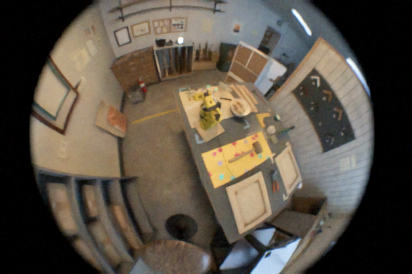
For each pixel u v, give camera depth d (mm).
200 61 2199
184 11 888
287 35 1390
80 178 311
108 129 1028
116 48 1031
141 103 1767
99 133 850
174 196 1187
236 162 602
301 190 1075
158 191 1182
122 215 542
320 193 613
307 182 962
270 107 887
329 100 461
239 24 1344
